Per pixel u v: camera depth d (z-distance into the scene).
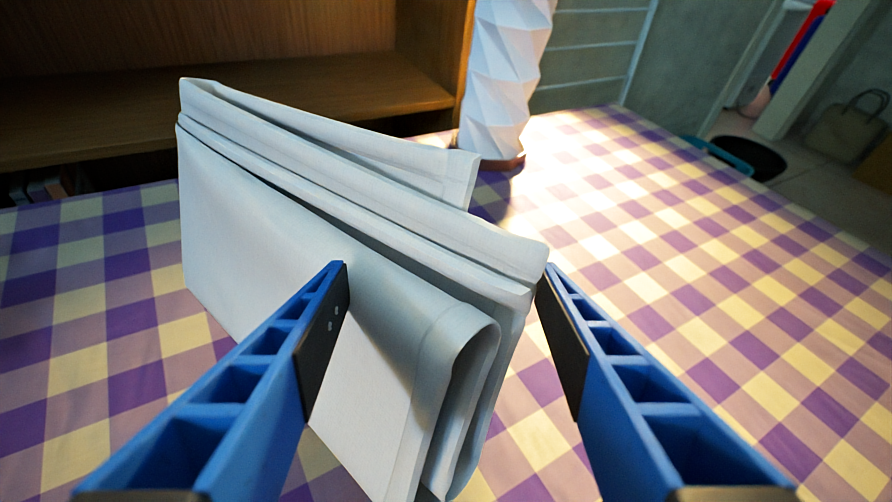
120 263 0.433
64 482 0.288
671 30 1.468
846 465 0.364
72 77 0.693
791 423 0.388
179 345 0.373
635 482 0.069
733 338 0.456
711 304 0.491
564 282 0.124
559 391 0.384
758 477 0.063
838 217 2.061
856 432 0.389
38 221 0.463
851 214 2.097
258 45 0.823
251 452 0.071
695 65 1.682
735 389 0.408
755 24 1.717
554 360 0.116
